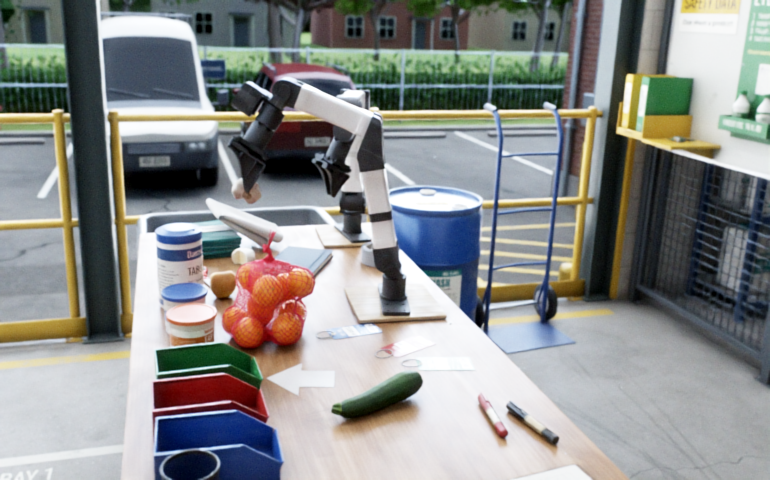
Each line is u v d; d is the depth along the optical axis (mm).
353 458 1243
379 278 2089
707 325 3759
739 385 3392
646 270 4384
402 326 1773
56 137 3393
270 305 1610
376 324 1780
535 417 1387
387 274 1840
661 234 4102
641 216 4225
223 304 1873
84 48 3338
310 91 1743
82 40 3327
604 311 4204
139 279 2027
